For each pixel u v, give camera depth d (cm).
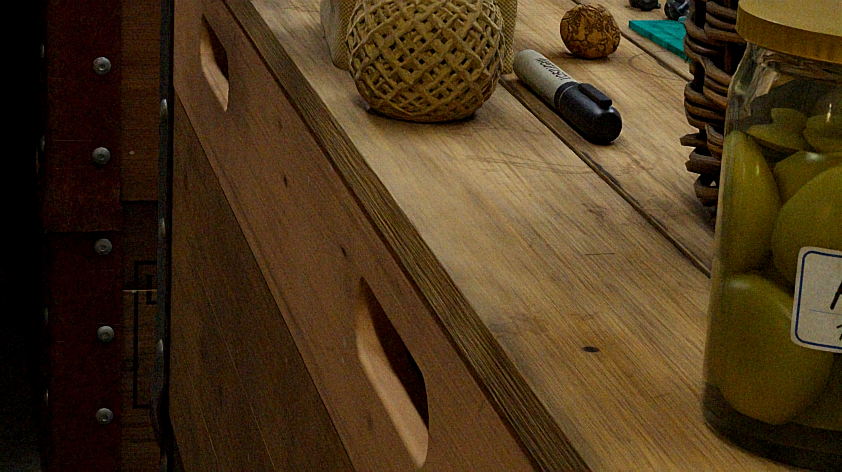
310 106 107.9
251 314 130.9
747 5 63.0
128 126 232.9
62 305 237.3
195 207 157.3
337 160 101.0
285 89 115.4
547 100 105.0
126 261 237.7
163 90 173.5
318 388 108.2
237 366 137.2
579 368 70.9
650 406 68.0
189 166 160.5
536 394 68.6
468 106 101.1
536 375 70.1
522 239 84.4
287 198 116.5
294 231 114.5
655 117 104.5
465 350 77.5
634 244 84.4
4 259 355.6
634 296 78.3
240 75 133.1
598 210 88.7
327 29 115.8
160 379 178.6
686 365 71.7
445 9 99.0
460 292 78.1
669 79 112.6
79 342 239.0
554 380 69.8
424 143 97.7
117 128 232.4
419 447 87.8
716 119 83.7
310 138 109.2
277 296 120.5
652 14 129.2
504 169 94.1
